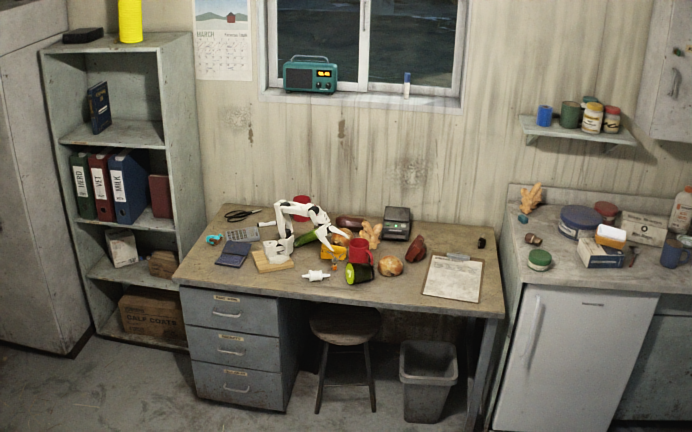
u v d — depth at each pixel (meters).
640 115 2.213
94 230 2.806
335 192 2.682
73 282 2.759
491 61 2.299
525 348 2.150
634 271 2.035
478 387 2.290
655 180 2.405
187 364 2.837
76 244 2.651
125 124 2.588
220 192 2.775
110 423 2.441
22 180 2.284
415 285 2.217
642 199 2.437
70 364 2.766
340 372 2.832
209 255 2.372
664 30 1.954
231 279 2.223
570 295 2.060
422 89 2.551
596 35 2.173
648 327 2.076
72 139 2.419
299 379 2.779
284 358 2.440
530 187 2.502
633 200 2.447
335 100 2.475
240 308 2.269
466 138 2.467
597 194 2.464
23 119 2.246
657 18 2.022
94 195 2.522
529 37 2.227
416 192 2.619
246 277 2.239
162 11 2.403
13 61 2.124
